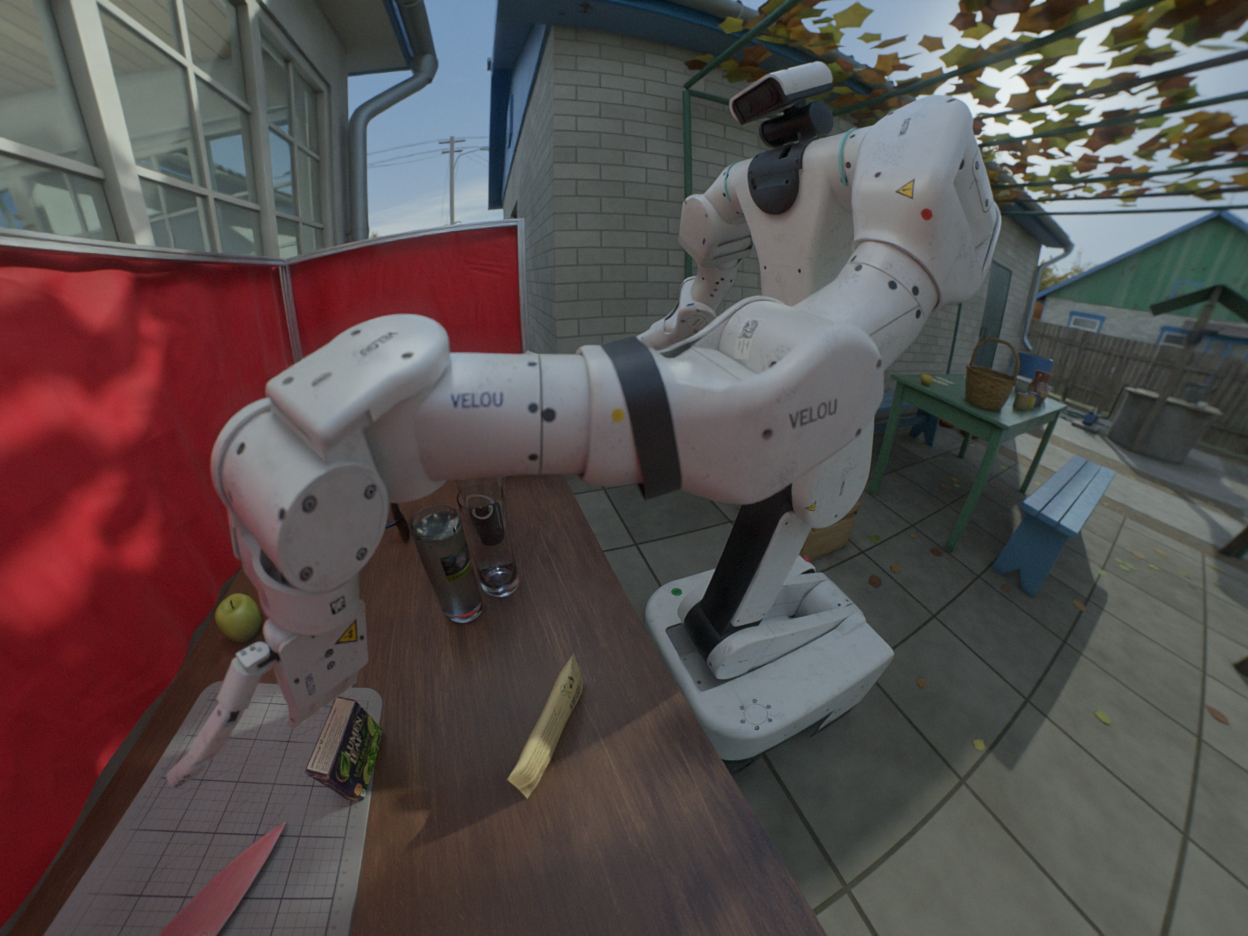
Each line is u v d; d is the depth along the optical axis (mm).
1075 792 468
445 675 395
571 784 285
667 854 219
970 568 1348
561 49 1292
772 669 733
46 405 193
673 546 1725
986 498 1873
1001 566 1267
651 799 270
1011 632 976
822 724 770
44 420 191
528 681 401
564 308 1977
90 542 224
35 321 177
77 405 224
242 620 354
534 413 210
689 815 252
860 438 499
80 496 223
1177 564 1017
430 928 153
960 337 3232
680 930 162
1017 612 1050
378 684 365
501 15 1099
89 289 233
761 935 152
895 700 883
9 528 149
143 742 209
